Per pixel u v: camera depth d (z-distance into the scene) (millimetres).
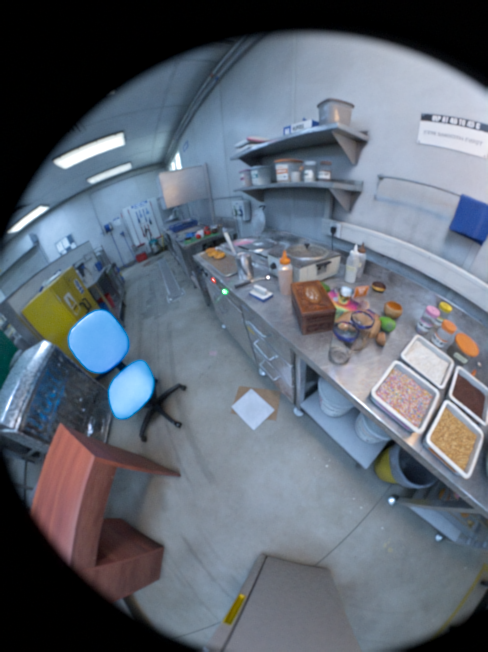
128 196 2749
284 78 356
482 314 582
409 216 622
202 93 638
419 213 579
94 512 264
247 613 185
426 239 629
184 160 1870
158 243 4129
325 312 579
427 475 734
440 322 661
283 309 742
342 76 255
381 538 714
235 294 830
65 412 607
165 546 567
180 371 1545
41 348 483
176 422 1168
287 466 1074
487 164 238
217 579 492
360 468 1058
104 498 344
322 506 894
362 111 380
